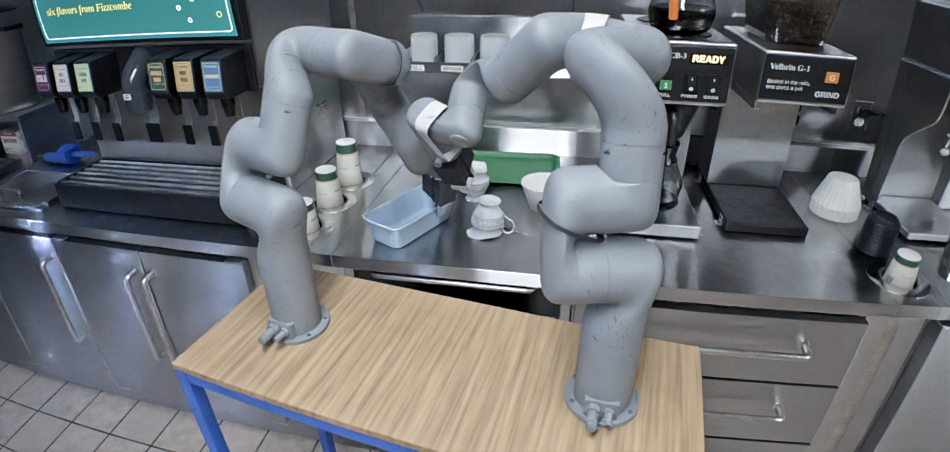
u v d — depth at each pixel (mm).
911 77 1314
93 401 1957
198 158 1642
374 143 2009
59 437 1781
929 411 1202
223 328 1020
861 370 1244
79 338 1687
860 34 1548
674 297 1177
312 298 984
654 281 695
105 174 1576
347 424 817
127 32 1368
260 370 918
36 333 1803
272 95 839
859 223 1418
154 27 1345
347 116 2021
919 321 1152
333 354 956
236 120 1550
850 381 1265
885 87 1603
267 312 1067
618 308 727
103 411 1915
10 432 1770
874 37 1542
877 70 1585
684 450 758
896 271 1141
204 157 1636
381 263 1287
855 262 1239
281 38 870
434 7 1770
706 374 1293
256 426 1869
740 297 1146
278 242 886
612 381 775
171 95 1343
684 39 1140
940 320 1108
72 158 1816
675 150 1361
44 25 1400
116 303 1604
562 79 1804
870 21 1524
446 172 1084
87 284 1593
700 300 1168
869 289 1136
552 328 1017
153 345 1586
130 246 1494
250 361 938
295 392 872
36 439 1759
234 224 1440
